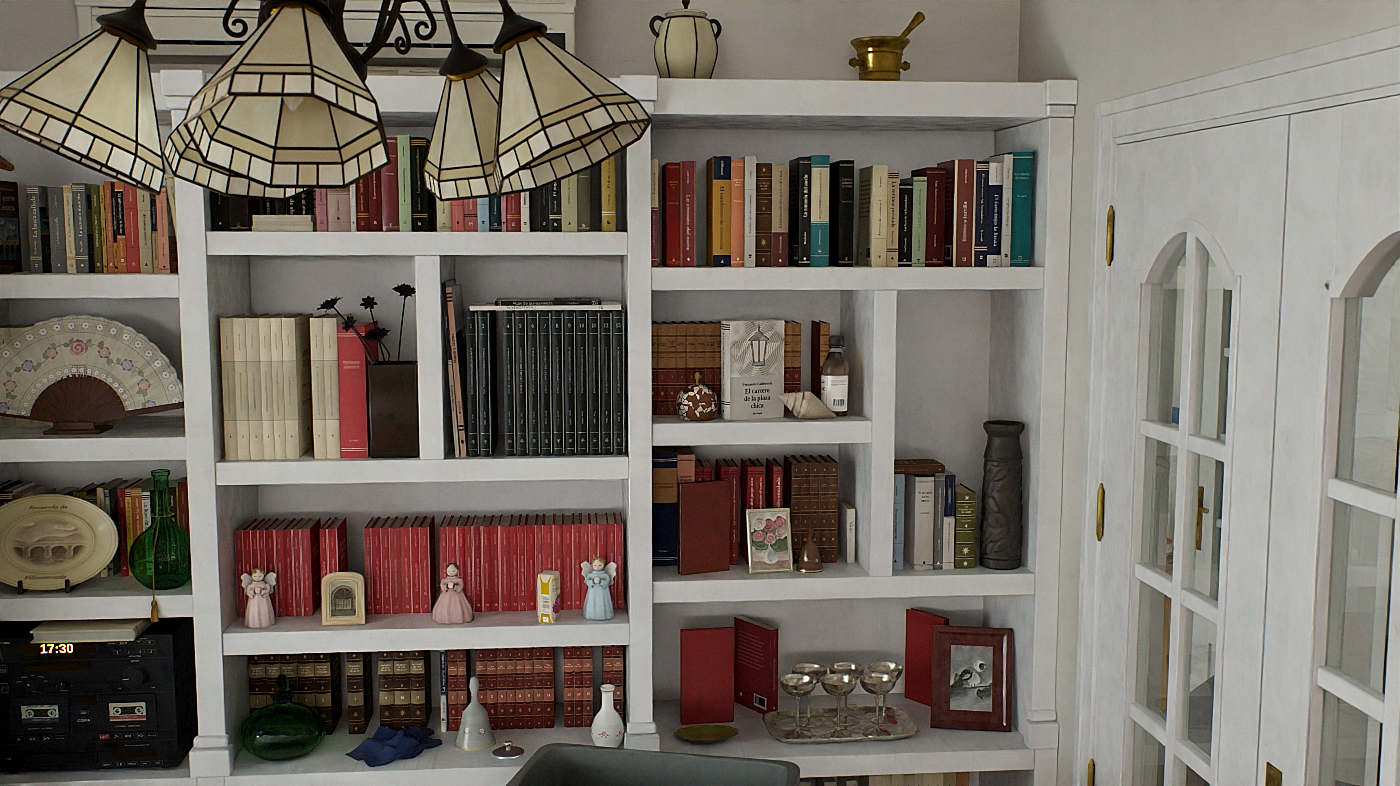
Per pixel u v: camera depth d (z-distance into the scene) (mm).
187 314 2667
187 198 2642
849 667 3091
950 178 2864
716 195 2790
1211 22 2185
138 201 2751
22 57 2930
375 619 2854
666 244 2800
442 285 2740
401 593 2894
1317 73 1857
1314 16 1883
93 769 2791
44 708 2750
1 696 2735
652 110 2693
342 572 2814
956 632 3039
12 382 2760
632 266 2734
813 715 3100
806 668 3083
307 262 3029
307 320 2861
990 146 3137
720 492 2887
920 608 3250
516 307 2765
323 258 3031
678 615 3198
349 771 2781
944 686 3032
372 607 2890
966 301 3174
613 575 2860
